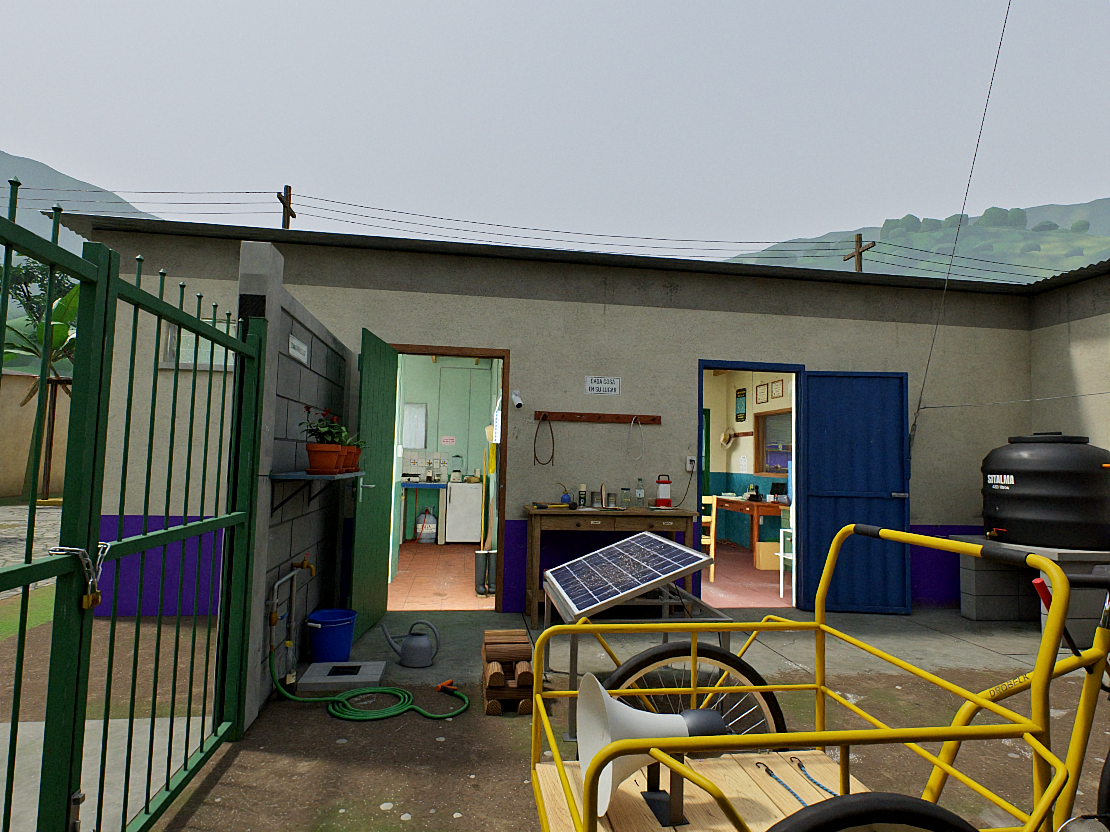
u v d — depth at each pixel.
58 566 1.382
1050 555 4.255
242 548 2.557
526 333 4.975
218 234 4.622
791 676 3.510
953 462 5.448
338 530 4.490
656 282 5.158
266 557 2.844
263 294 2.736
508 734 2.680
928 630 4.600
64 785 1.430
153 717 1.875
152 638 3.912
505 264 4.984
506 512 4.861
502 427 4.899
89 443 1.478
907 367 5.443
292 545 3.295
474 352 4.902
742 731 2.772
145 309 1.762
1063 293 5.335
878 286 5.451
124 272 4.570
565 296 5.039
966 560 5.033
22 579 1.270
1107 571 1.625
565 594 2.991
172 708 2.003
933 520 5.384
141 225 4.477
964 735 1.111
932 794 1.479
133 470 4.495
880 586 5.091
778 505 7.339
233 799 2.124
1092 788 2.349
